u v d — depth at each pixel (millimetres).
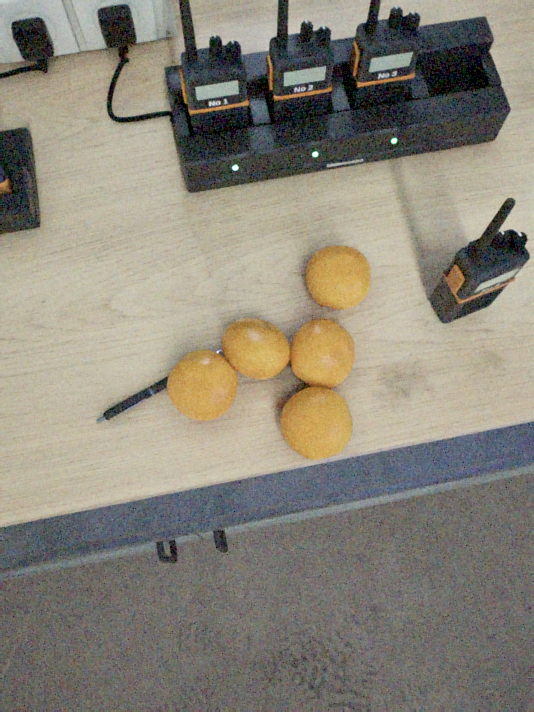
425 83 690
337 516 1536
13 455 627
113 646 1450
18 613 1471
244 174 697
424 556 1509
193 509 643
